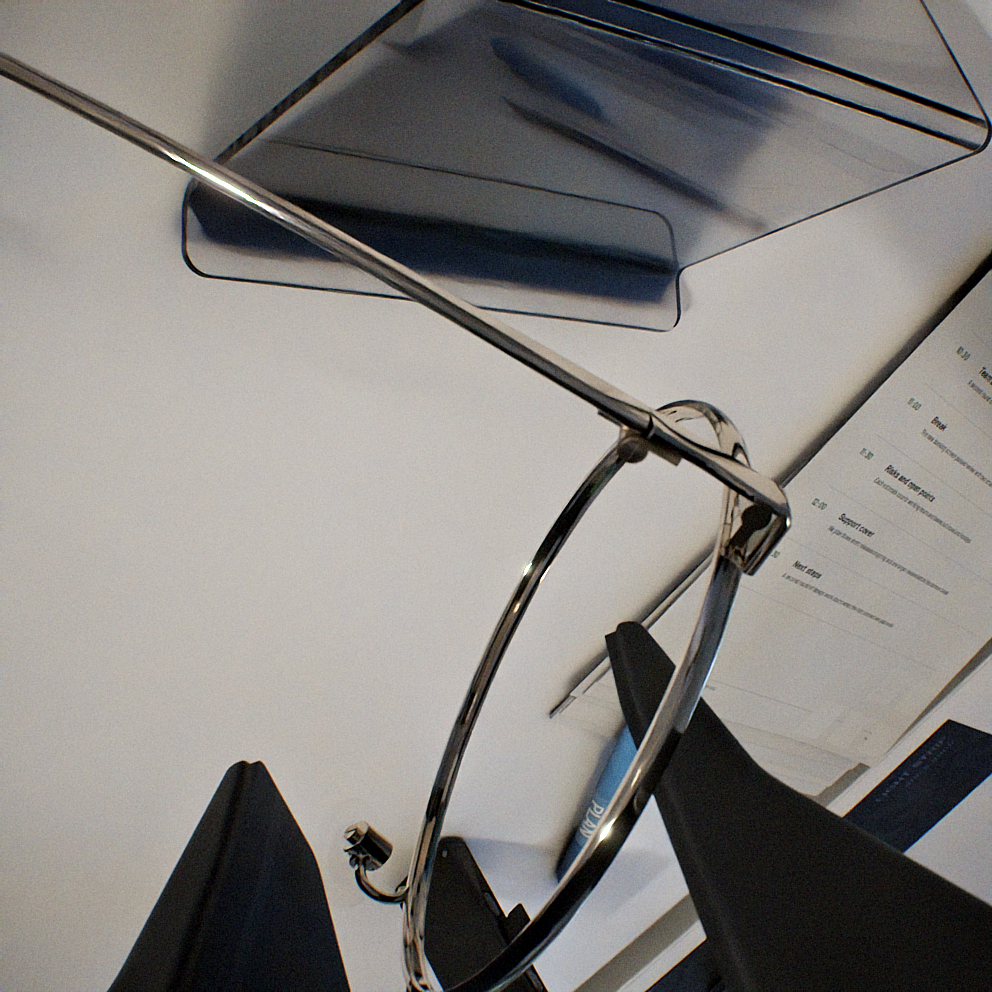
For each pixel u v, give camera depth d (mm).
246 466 345
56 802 395
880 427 465
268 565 373
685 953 707
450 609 426
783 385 432
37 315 285
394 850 508
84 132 262
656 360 395
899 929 67
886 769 668
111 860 427
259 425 338
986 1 360
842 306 420
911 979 63
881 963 65
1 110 250
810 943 68
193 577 362
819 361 433
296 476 356
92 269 285
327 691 423
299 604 390
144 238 286
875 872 72
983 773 742
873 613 551
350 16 275
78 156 265
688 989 748
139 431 320
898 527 515
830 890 72
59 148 262
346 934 535
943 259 428
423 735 465
